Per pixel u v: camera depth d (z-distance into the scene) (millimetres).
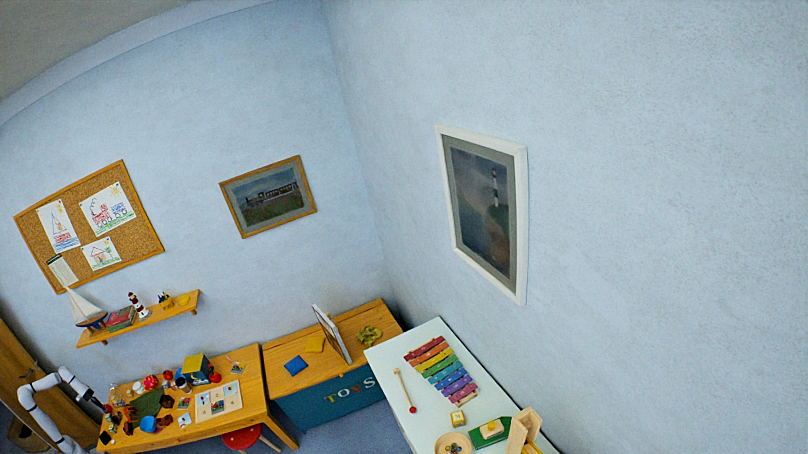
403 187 1214
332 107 1560
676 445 315
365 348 1685
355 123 1519
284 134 1516
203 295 1614
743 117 188
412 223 1262
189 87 1267
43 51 695
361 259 1919
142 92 1182
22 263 1093
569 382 602
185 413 1342
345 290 1952
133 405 1371
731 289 236
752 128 181
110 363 1484
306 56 1426
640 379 400
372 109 1226
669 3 217
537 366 718
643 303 380
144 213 1343
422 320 1642
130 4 795
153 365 1612
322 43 1431
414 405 957
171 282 1518
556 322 604
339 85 1534
